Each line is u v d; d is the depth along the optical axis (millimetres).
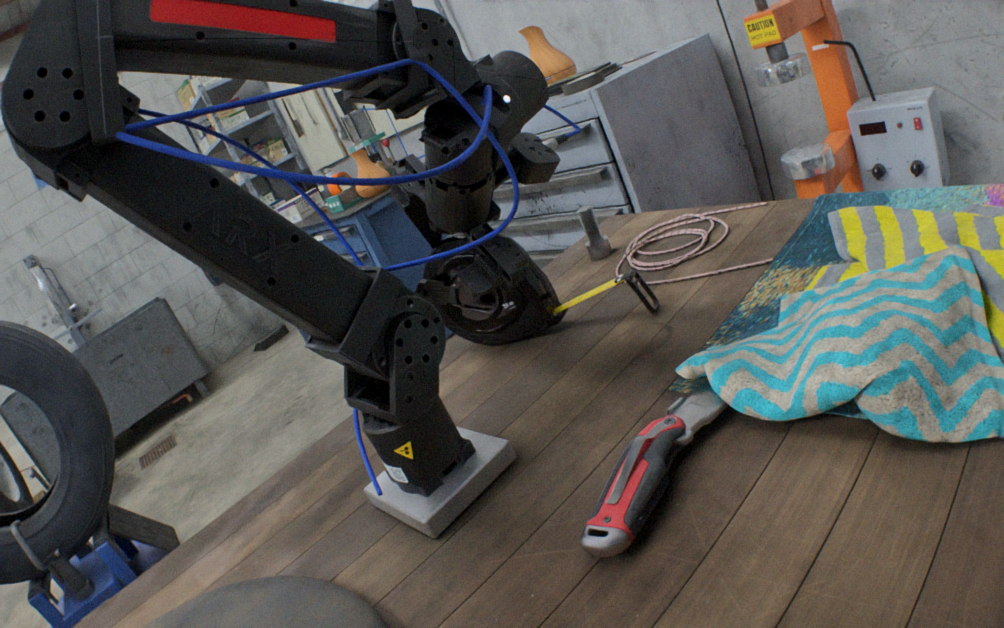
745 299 498
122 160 288
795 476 305
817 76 1308
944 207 465
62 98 252
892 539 238
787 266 514
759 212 652
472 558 366
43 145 248
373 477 427
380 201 2515
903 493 256
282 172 280
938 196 484
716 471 340
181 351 4053
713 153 1612
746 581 262
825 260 491
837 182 1218
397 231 2630
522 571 338
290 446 2792
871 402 281
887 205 520
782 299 451
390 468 422
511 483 421
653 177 1445
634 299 599
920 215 452
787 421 347
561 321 629
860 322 317
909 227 453
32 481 4382
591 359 531
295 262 354
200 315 4747
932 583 207
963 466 247
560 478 402
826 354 319
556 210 1618
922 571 214
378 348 386
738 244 603
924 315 307
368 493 452
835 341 320
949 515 230
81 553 2125
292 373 3798
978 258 326
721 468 340
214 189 322
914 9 1160
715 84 1622
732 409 383
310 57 356
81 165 276
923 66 1220
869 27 1275
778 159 1699
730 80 1675
